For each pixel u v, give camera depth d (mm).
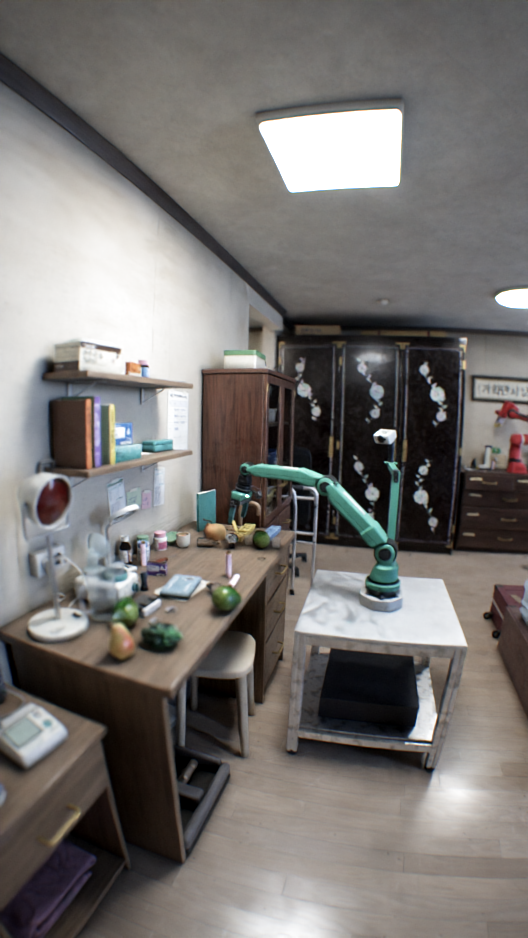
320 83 906
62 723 796
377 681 1536
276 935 703
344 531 4020
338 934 698
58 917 644
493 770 1231
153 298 1668
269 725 1596
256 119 1059
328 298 3301
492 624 2388
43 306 1085
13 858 497
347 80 884
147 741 868
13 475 1036
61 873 744
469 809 1073
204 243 2078
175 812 885
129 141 1182
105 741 913
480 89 828
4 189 866
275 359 3998
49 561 984
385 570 1483
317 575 1842
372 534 1497
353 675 1587
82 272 1226
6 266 930
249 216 1834
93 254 1264
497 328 3811
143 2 609
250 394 2131
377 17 646
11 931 552
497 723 1492
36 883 697
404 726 1375
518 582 3021
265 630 1702
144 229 1535
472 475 3682
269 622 1763
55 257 1099
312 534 2933
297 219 1853
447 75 802
